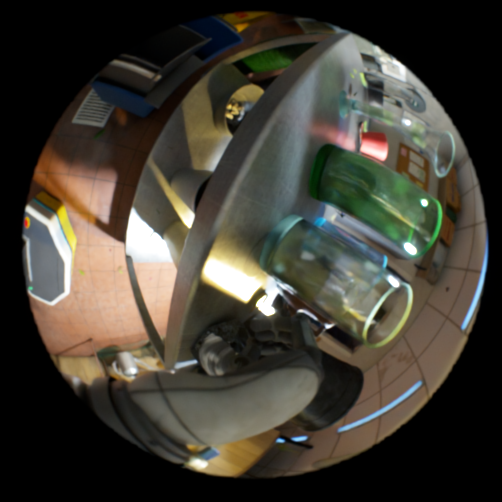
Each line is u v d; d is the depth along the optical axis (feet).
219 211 0.349
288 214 0.619
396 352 2.923
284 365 0.176
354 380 0.555
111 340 2.356
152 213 1.934
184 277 0.429
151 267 3.002
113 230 1.875
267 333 0.437
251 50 0.610
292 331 0.330
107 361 1.919
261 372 0.165
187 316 0.445
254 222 0.461
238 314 0.833
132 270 1.689
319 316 0.919
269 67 1.114
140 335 3.449
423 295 2.968
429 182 2.664
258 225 0.487
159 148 1.457
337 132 0.578
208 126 1.773
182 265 0.438
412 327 2.930
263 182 0.389
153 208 1.908
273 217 0.535
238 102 1.756
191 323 0.484
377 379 2.667
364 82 0.446
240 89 1.390
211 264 0.407
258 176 0.361
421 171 2.880
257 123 0.298
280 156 0.377
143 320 1.165
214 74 1.082
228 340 0.565
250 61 1.008
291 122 0.320
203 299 0.466
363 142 0.996
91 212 1.330
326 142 0.541
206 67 1.134
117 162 1.367
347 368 0.700
